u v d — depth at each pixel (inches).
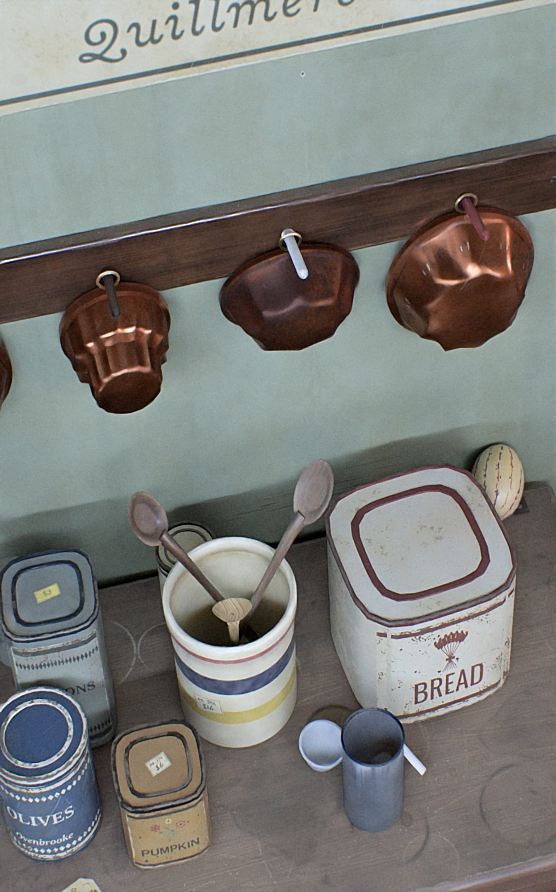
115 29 65.32
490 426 85.18
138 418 79.22
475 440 85.56
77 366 73.15
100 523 82.96
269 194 72.71
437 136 73.07
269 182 72.50
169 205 72.02
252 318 73.90
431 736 77.26
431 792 75.29
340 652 79.61
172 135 69.84
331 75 69.84
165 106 68.89
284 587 75.79
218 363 78.26
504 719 77.67
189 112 69.34
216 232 72.40
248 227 72.64
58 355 75.72
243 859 73.54
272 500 84.81
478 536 75.95
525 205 75.52
